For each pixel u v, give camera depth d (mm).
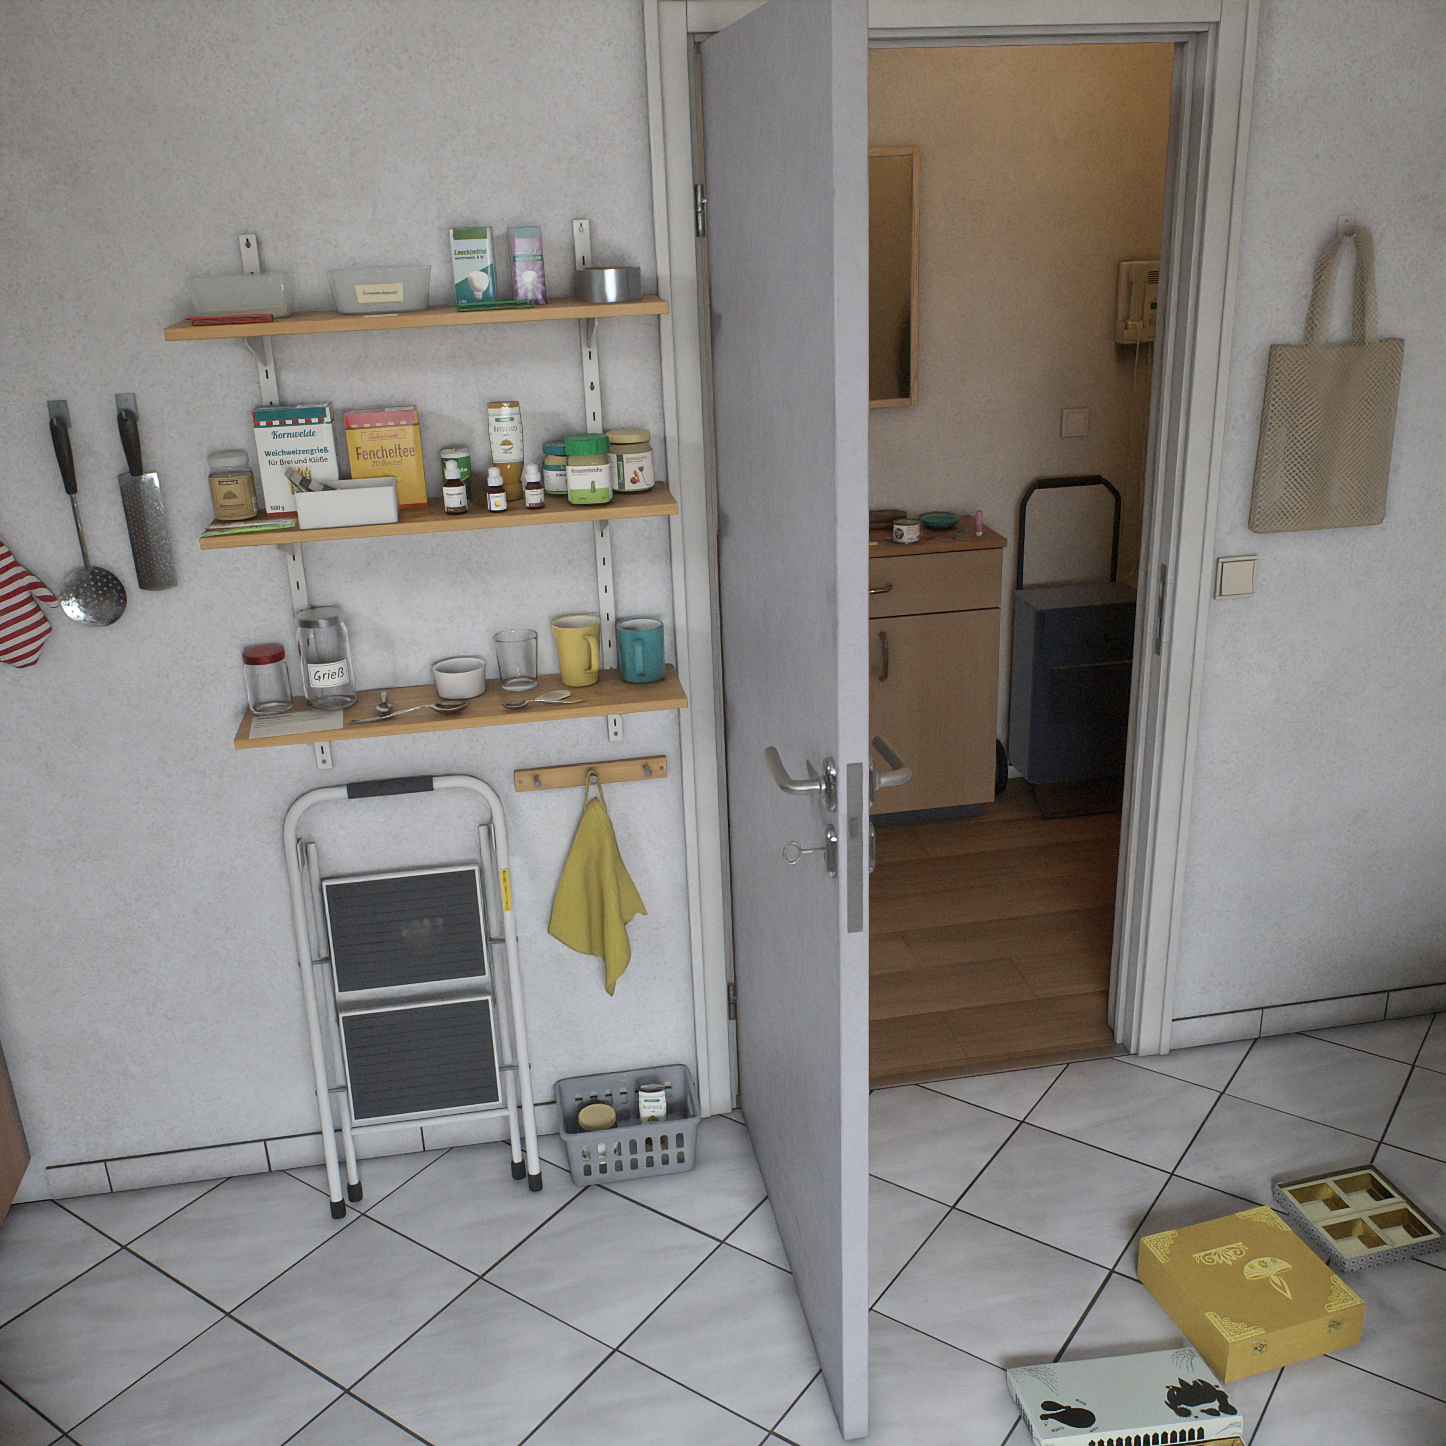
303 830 2582
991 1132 2847
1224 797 2891
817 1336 2286
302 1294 2494
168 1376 2328
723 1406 2233
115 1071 2686
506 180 2258
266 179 2199
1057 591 4133
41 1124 2699
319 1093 2624
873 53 3702
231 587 2408
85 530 2335
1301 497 2641
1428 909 3081
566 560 2490
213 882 2587
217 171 2183
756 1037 2627
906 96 3753
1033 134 3842
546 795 2638
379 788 2542
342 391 2328
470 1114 2716
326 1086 2627
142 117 2140
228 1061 2719
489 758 2594
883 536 3980
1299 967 3076
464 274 2198
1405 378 2637
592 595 2520
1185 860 2903
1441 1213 2576
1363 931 3072
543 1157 2826
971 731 4094
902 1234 2581
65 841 2513
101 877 2548
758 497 2098
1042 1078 3011
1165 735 2800
